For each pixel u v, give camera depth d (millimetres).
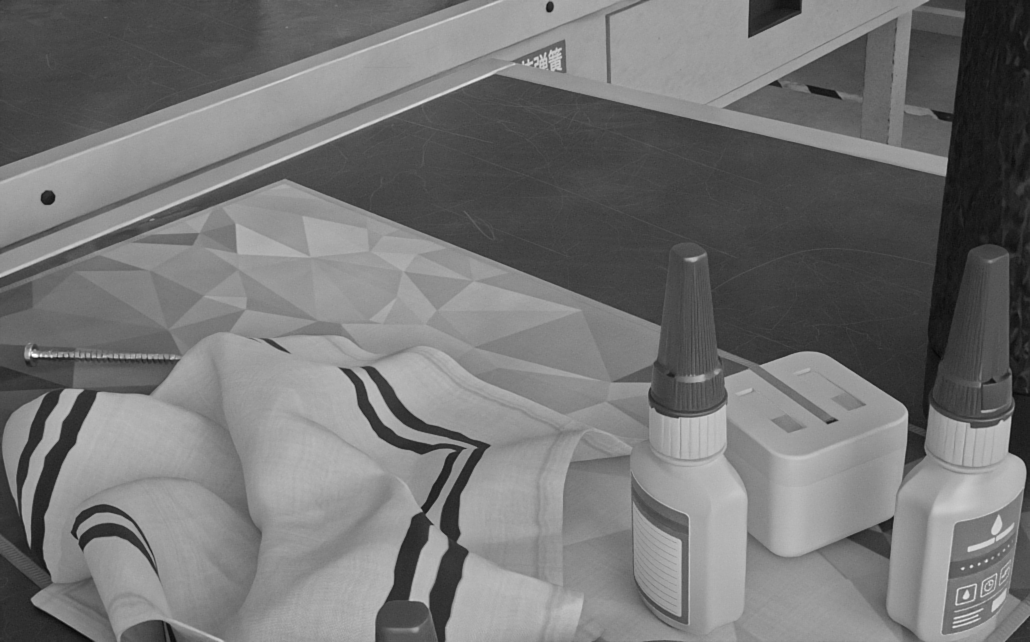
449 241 626
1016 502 366
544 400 501
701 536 367
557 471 421
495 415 492
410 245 623
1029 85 386
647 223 632
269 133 842
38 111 814
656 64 1162
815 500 404
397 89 914
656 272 588
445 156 718
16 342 561
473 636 366
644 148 713
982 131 403
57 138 772
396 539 372
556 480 420
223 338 487
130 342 556
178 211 673
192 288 596
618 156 705
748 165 686
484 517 430
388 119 771
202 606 401
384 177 697
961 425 350
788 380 431
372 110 781
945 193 433
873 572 408
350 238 633
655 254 604
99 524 359
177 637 347
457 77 824
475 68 837
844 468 404
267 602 369
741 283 575
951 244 429
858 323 541
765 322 545
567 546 426
